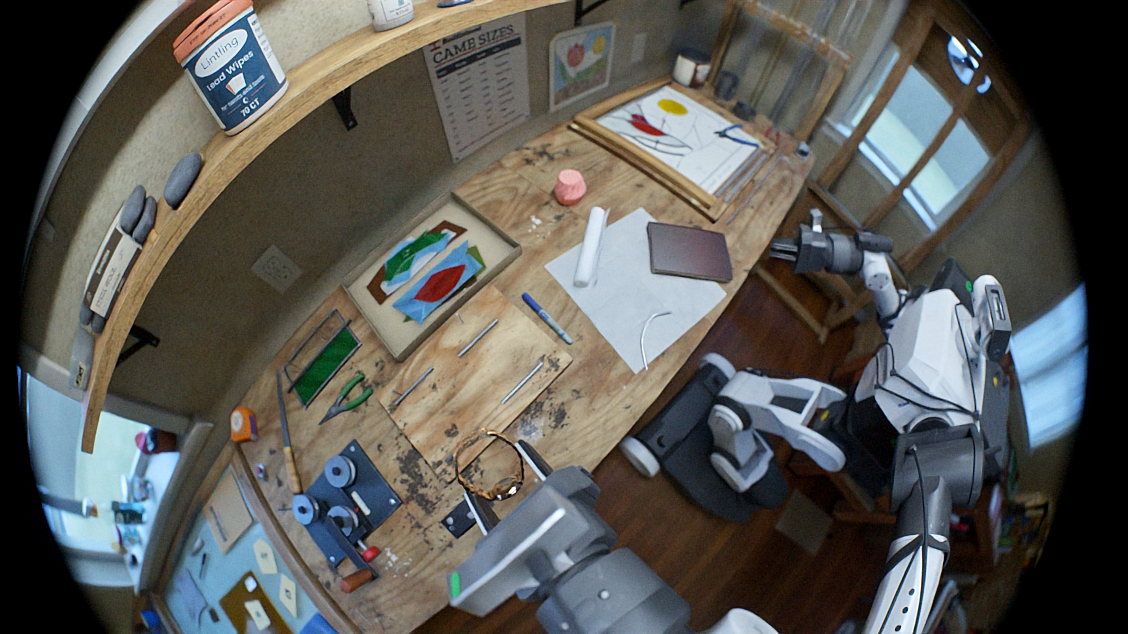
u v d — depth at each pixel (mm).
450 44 445
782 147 889
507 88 635
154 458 400
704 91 982
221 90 156
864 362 1235
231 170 205
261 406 588
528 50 580
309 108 236
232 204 346
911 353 295
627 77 900
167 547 421
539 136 844
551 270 695
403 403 584
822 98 836
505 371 606
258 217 408
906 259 935
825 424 588
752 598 1137
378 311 661
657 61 924
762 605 1115
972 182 487
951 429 201
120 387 235
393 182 619
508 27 489
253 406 587
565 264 699
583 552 203
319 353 618
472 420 576
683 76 938
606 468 1387
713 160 805
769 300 1661
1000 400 161
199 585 402
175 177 168
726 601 1146
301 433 574
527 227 732
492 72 568
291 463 533
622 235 726
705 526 1287
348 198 555
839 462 535
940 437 214
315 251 571
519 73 619
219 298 419
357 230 631
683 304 672
